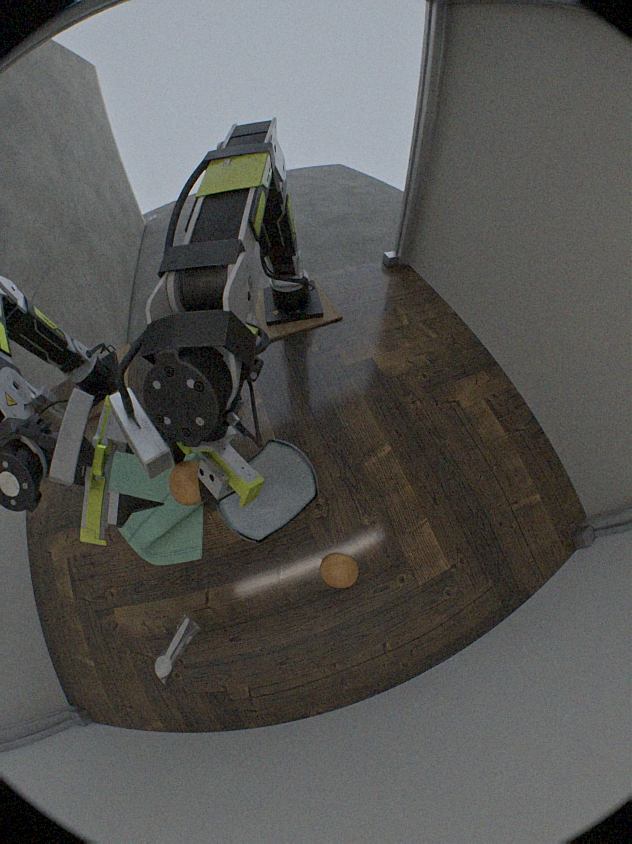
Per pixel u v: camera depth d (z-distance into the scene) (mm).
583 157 158
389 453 496
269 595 385
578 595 252
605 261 235
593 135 112
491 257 474
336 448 501
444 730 158
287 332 619
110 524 230
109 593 357
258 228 211
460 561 403
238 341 179
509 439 504
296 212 2507
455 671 275
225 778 123
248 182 192
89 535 206
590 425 378
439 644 337
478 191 402
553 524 416
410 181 529
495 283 500
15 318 232
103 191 1355
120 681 267
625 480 306
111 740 146
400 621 362
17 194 365
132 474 470
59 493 439
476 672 245
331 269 1931
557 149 189
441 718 183
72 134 625
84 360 495
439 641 340
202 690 291
